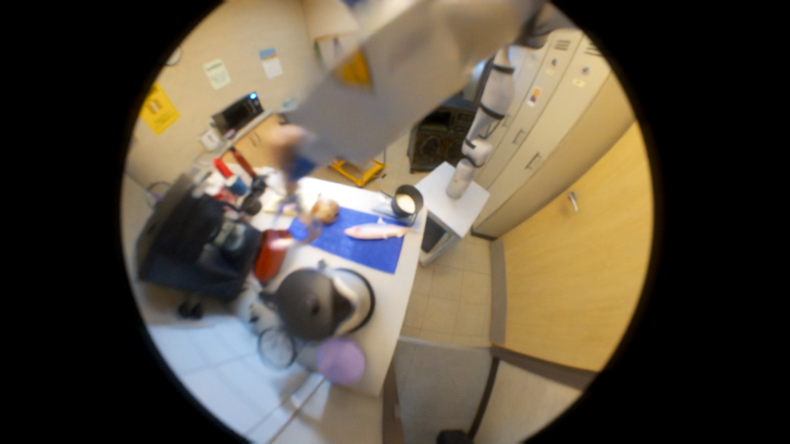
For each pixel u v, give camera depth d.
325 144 0.063
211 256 0.282
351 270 0.384
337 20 1.150
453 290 1.161
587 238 0.373
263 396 0.101
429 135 1.411
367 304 0.296
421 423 0.515
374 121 0.059
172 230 0.129
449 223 0.639
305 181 0.580
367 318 0.321
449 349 0.889
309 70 1.827
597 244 0.309
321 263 0.371
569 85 0.276
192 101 0.539
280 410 0.091
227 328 0.209
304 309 0.149
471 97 2.979
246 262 0.353
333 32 1.327
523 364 0.479
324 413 0.127
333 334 0.154
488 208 1.127
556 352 0.312
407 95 0.052
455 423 0.477
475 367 0.771
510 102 0.272
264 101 1.388
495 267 1.173
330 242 0.441
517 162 0.790
